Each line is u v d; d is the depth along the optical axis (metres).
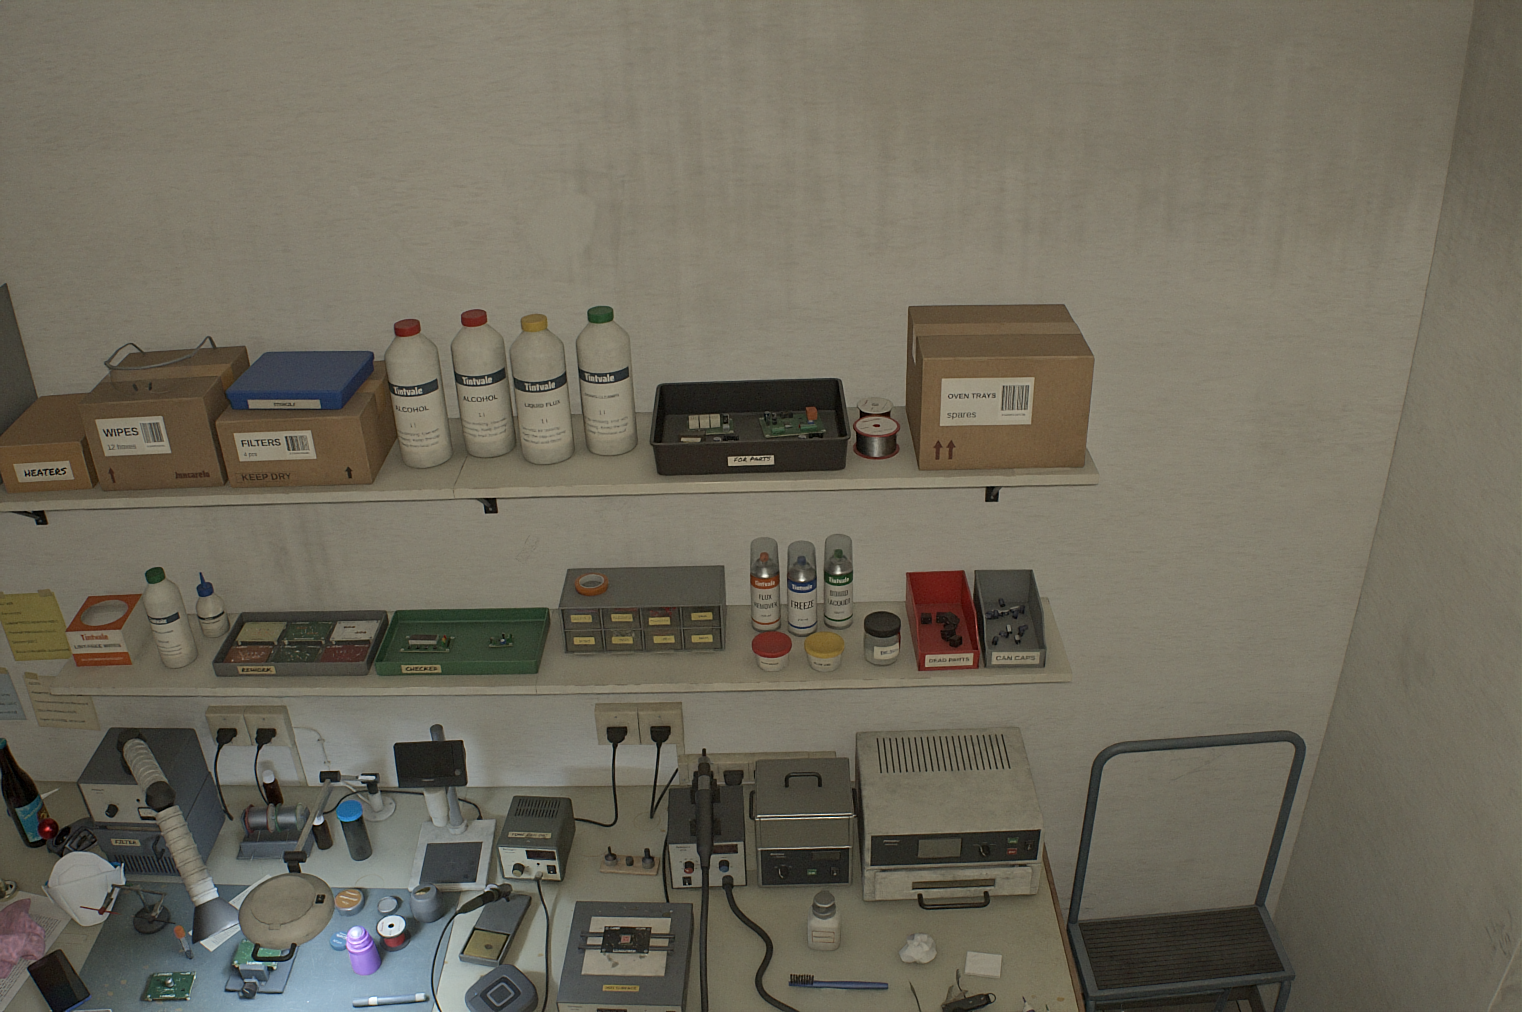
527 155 1.996
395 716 2.549
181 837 2.089
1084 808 2.696
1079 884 2.619
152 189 2.002
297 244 2.059
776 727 2.572
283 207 2.026
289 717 2.548
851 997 2.159
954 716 2.565
